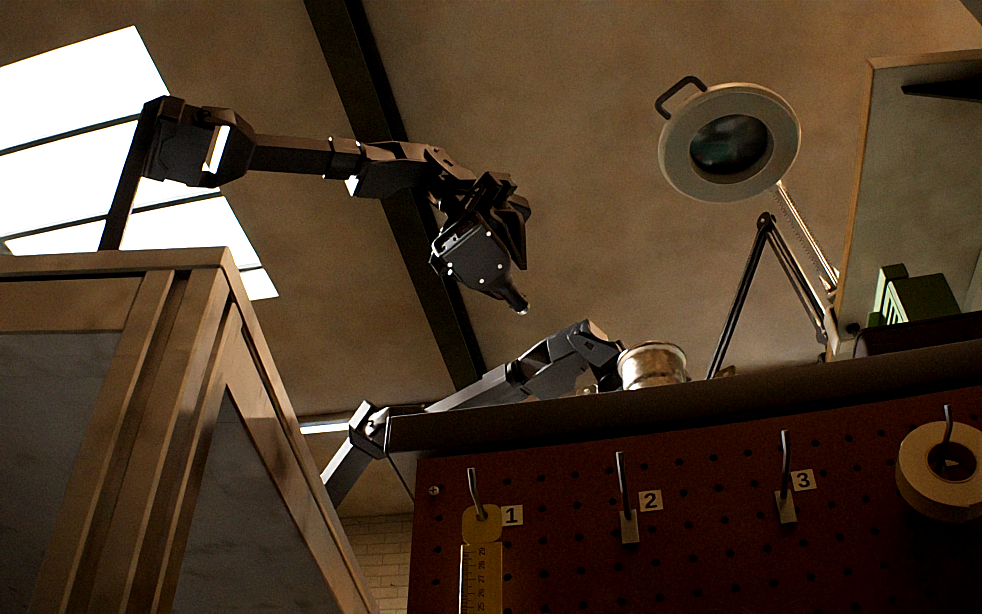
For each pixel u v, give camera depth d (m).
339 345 3.814
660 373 0.698
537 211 3.204
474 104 2.831
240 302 0.393
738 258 3.398
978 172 0.960
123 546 0.270
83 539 0.273
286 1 2.517
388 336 3.765
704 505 0.543
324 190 3.115
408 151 0.999
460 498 0.585
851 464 0.539
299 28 2.593
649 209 3.196
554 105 2.835
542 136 2.935
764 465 0.554
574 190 3.125
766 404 0.593
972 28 2.539
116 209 0.734
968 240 1.051
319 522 0.536
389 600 4.669
